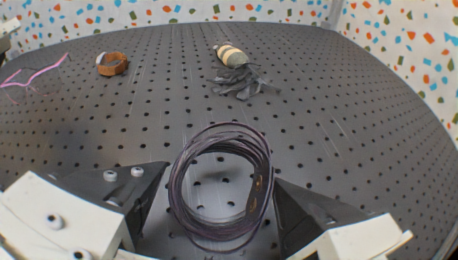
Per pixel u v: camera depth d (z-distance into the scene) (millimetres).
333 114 212
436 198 66
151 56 334
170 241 104
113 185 60
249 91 250
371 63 346
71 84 268
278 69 297
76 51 382
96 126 197
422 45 209
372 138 174
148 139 186
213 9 483
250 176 161
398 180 117
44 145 166
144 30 462
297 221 60
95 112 216
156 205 130
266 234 107
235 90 252
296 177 148
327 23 514
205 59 321
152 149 176
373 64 343
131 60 324
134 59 327
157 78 275
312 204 65
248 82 243
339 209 57
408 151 144
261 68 299
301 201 69
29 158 147
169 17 484
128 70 296
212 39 396
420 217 62
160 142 184
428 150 133
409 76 271
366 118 202
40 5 348
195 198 137
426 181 97
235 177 153
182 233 111
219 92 243
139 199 57
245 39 400
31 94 247
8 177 117
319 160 165
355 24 431
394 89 260
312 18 526
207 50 350
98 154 167
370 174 135
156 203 131
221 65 304
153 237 106
